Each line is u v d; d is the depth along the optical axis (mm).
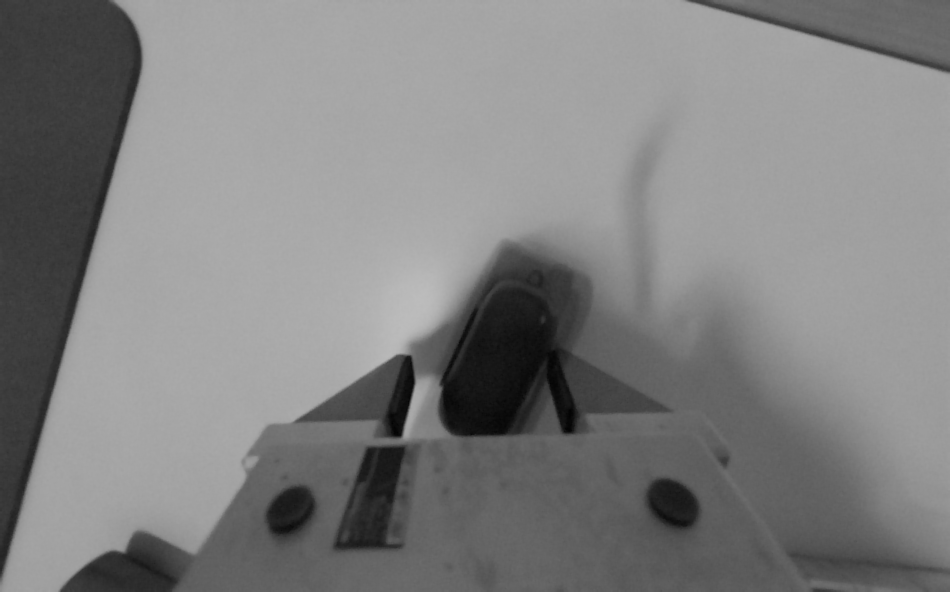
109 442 163
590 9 138
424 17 144
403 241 148
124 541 164
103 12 153
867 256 132
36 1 155
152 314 159
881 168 130
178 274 157
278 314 154
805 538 137
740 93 134
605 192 140
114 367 162
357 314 150
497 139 143
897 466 133
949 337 130
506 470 52
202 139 154
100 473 164
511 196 143
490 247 144
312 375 153
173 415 160
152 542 163
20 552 170
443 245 146
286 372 154
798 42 131
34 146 158
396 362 104
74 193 157
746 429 138
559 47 139
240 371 156
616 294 140
